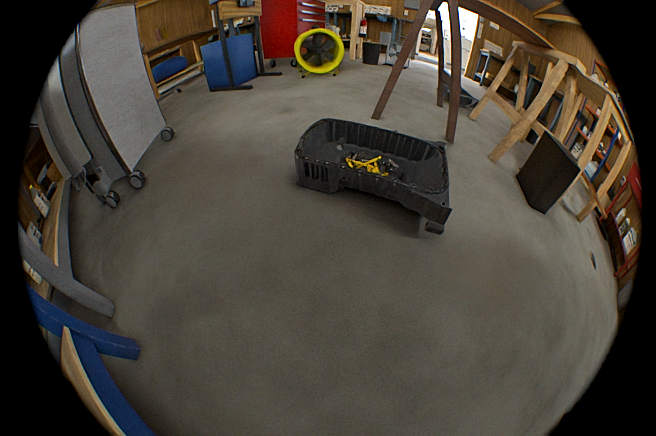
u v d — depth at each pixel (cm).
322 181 51.4
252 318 32.5
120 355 15.2
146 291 32.0
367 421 20.0
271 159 62.4
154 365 21.0
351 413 21.4
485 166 65.9
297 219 47.5
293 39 137.1
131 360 19.0
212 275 37.4
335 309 34.5
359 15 159.5
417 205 42.9
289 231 45.3
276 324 32.2
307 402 22.8
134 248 38.9
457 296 34.8
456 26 36.0
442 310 33.3
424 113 93.8
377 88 117.4
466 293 35.0
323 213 48.7
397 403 22.0
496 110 137.8
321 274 39.0
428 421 18.0
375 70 163.5
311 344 30.2
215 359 26.1
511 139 56.4
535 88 185.1
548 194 43.1
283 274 38.7
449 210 38.7
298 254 41.7
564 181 34.7
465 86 188.4
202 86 153.3
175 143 74.7
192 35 149.9
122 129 40.2
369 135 57.3
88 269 29.5
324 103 93.9
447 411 18.6
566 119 29.8
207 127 81.8
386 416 20.4
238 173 58.2
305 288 37.1
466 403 18.6
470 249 42.1
